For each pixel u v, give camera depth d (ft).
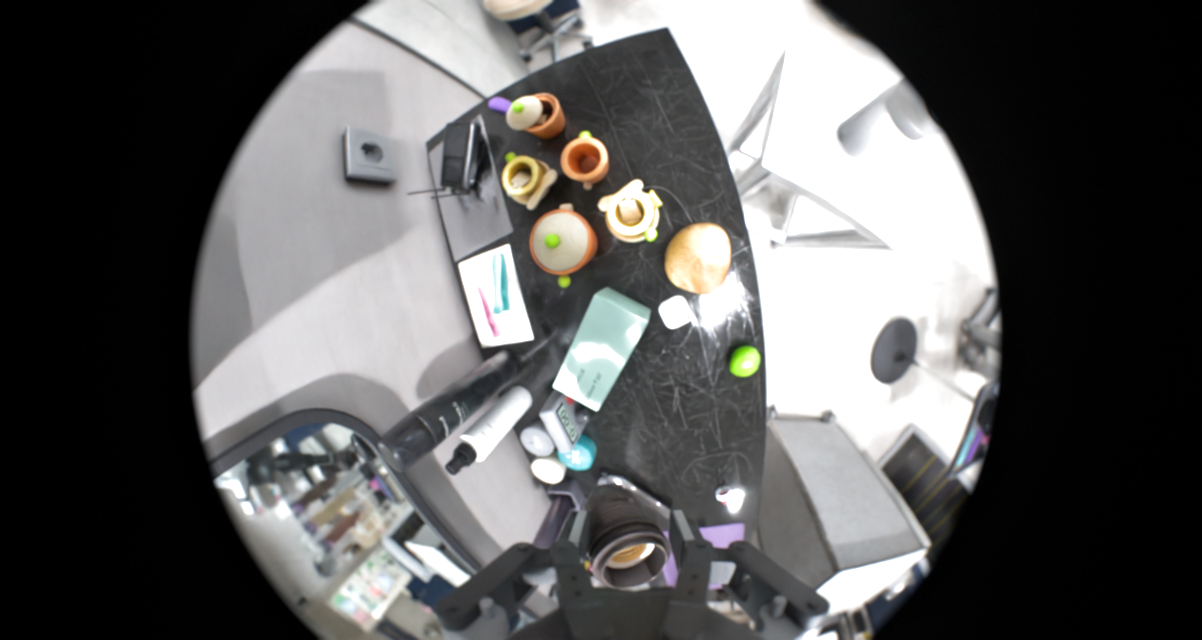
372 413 0.789
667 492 1.432
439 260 1.275
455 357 1.298
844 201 1.002
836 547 1.343
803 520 1.929
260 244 0.400
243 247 0.339
